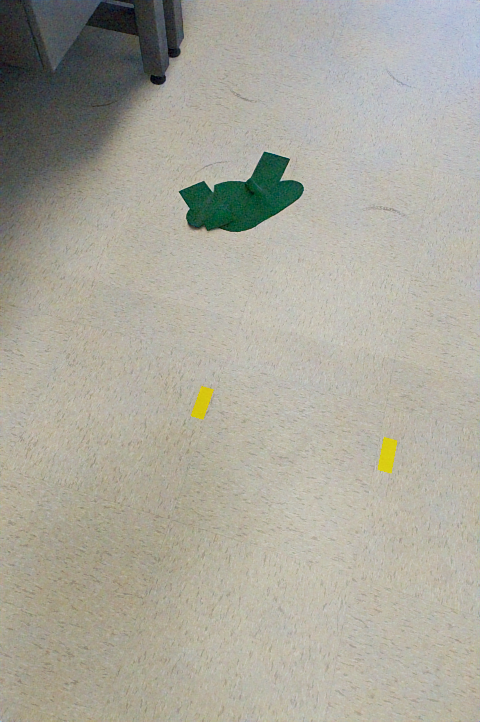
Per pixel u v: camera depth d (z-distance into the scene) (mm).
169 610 889
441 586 909
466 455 1009
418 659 862
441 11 1599
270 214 1257
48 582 907
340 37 1545
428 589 907
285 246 1220
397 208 1270
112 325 1126
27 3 869
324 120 1398
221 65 1490
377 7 1607
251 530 946
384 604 896
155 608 891
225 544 935
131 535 941
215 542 937
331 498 971
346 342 1112
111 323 1128
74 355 1094
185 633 875
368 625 882
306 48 1523
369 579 912
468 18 1585
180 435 1021
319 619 885
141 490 975
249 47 1524
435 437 1024
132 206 1268
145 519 953
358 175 1315
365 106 1422
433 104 1426
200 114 1405
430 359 1096
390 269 1193
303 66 1490
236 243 1222
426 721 826
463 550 934
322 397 1057
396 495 974
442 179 1311
